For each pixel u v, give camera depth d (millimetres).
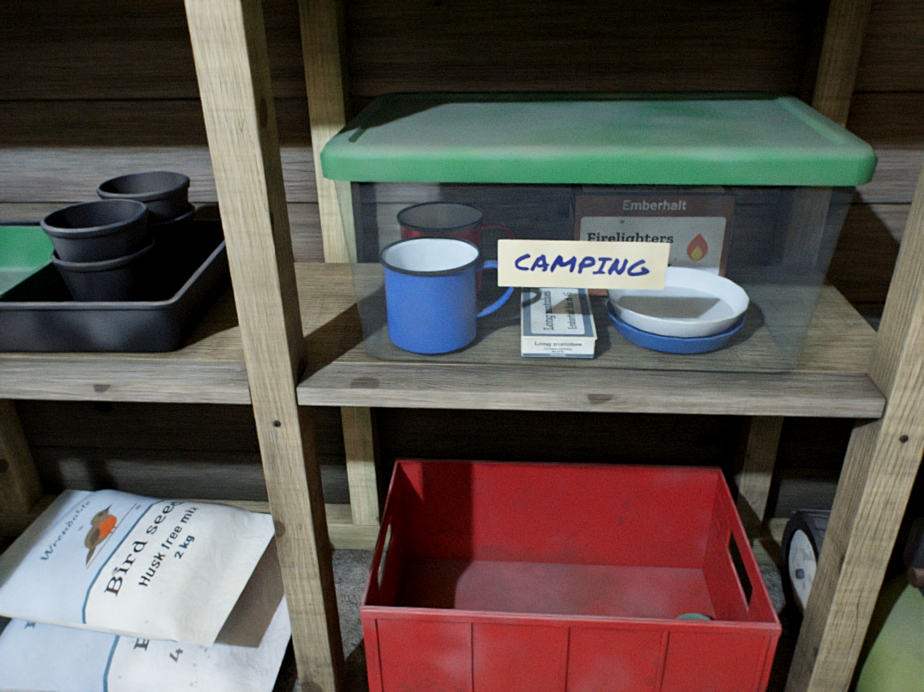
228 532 940
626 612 967
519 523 1017
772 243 872
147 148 882
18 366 677
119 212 724
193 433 1066
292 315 625
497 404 627
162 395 648
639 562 1032
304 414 665
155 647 857
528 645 774
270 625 922
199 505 965
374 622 771
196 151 880
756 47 785
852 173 533
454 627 770
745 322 722
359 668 906
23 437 1086
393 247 691
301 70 829
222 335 722
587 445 1026
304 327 733
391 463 1064
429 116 686
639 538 1013
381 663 803
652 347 666
